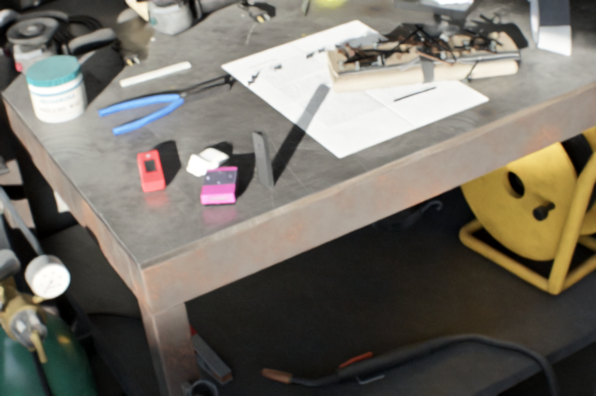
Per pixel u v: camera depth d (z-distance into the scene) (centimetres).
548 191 202.2
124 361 206.5
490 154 163.5
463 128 159.5
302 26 193.0
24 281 248.6
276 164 156.0
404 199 158.5
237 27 195.2
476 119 161.3
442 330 205.5
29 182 237.3
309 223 151.3
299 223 150.3
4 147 222.1
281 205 147.5
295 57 183.1
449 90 169.2
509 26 186.1
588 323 202.8
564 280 210.4
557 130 168.9
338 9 197.6
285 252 151.5
